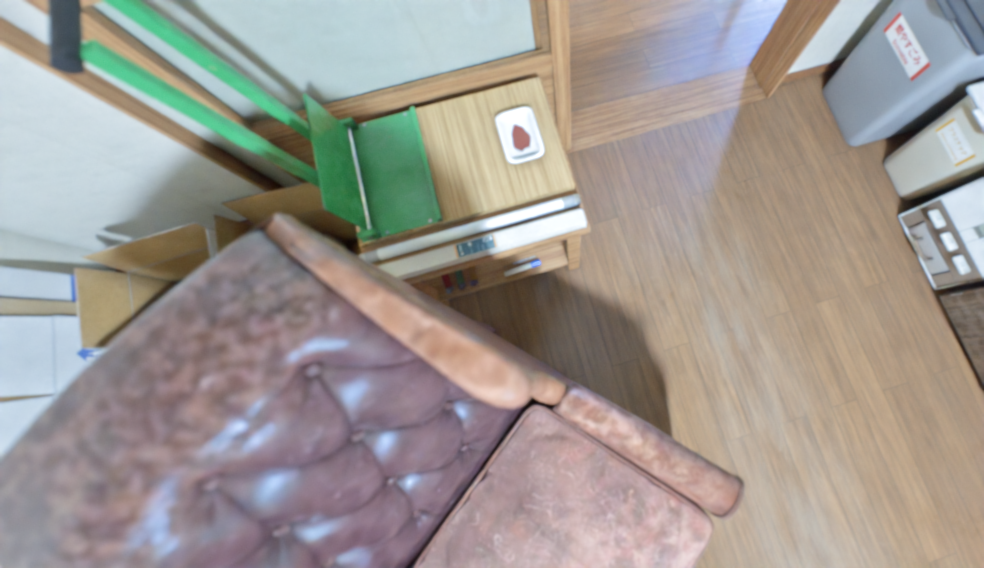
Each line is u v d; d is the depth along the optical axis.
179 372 0.444
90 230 1.360
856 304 1.557
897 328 1.537
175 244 1.256
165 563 0.459
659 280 1.578
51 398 1.171
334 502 0.619
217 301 0.473
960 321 1.456
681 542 0.899
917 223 1.582
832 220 1.631
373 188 1.084
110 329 1.206
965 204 1.356
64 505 0.412
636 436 0.847
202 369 0.447
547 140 1.120
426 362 0.640
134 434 0.426
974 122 1.294
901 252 1.602
